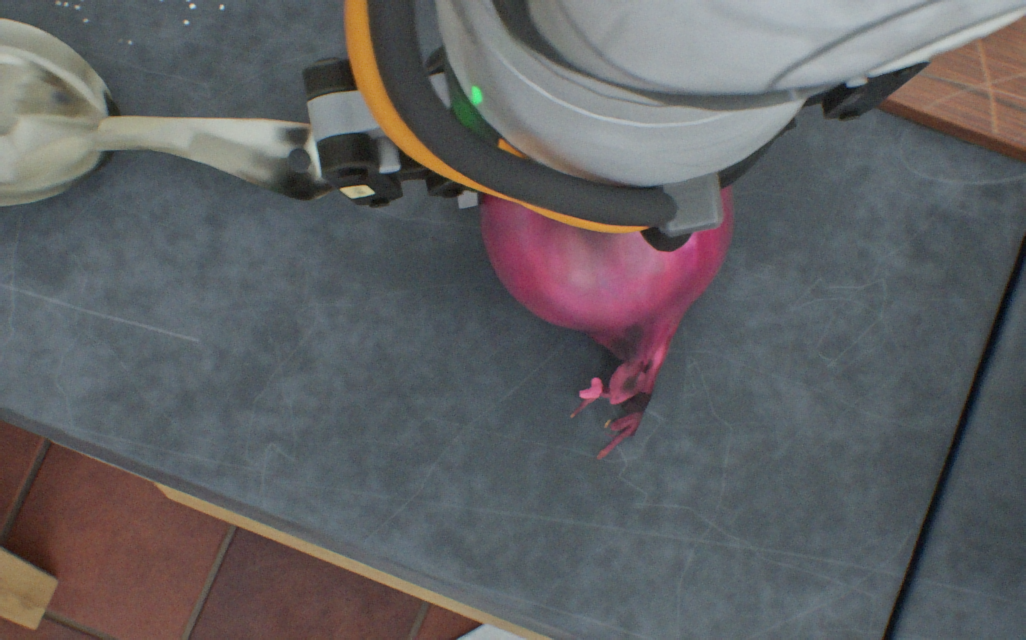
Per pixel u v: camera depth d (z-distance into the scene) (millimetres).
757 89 204
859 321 567
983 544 552
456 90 388
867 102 477
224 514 1320
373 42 299
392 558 551
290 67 583
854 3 182
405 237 571
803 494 555
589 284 512
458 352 563
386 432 558
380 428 558
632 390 548
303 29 586
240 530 1454
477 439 557
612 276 510
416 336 564
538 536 551
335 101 433
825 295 568
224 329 564
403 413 559
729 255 571
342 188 459
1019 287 571
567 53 222
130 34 585
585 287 513
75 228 570
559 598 547
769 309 567
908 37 190
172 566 1448
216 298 566
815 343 565
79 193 573
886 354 565
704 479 556
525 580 548
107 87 581
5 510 1456
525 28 258
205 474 554
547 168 346
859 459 557
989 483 556
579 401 560
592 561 550
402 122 320
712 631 546
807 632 546
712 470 556
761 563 550
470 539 551
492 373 562
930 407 561
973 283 570
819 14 184
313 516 552
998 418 561
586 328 529
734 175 394
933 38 192
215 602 1442
